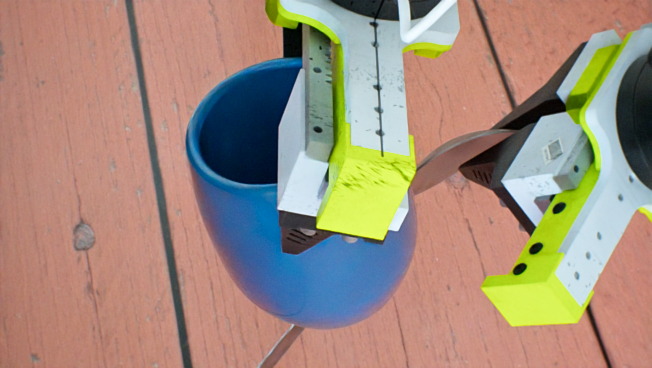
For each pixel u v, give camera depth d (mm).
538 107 596
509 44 870
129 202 798
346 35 454
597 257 521
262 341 741
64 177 809
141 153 820
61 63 863
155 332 745
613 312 751
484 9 889
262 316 751
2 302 757
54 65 862
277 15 474
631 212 537
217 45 872
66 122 834
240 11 889
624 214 534
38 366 733
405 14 408
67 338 743
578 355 735
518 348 737
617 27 879
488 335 742
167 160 816
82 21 885
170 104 842
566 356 734
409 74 856
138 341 742
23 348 740
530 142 566
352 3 459
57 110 840
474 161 613
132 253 776
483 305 754
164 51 869
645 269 767
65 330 746
